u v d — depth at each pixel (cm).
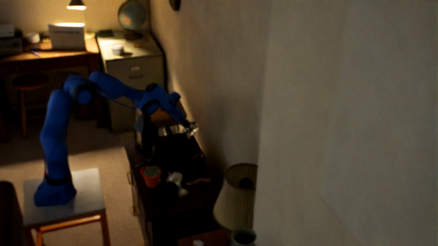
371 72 78.6
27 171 346.0
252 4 196.3
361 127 83.8
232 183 200.6
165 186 249.1
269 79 119.2
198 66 292.3
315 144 101.1
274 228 131.5
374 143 80.8
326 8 88.8
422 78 67.4
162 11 369.3
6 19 379.1
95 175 263.1
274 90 117.3
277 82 114.9
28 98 419.1
